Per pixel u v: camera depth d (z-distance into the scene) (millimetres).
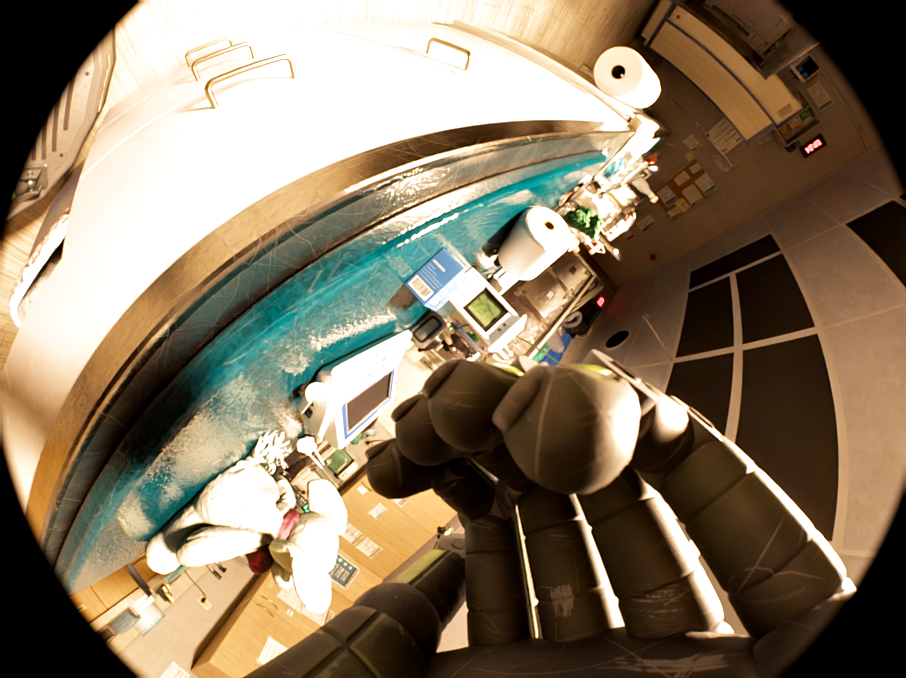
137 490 54
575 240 963
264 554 148
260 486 193
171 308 59
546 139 181
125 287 51
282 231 86
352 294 144
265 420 180
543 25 541
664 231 2677
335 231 118
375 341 284
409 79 153
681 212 2279
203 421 93
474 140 135
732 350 1066
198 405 83
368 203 119
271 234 82
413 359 2731
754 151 1011
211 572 691
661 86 1313
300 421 296
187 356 82
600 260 3982
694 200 2023
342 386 211
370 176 102
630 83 317
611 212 633
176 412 73
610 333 3005
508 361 1991
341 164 100
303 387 203
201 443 103
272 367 127
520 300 2264
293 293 112
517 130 158
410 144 117
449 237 185
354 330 198
